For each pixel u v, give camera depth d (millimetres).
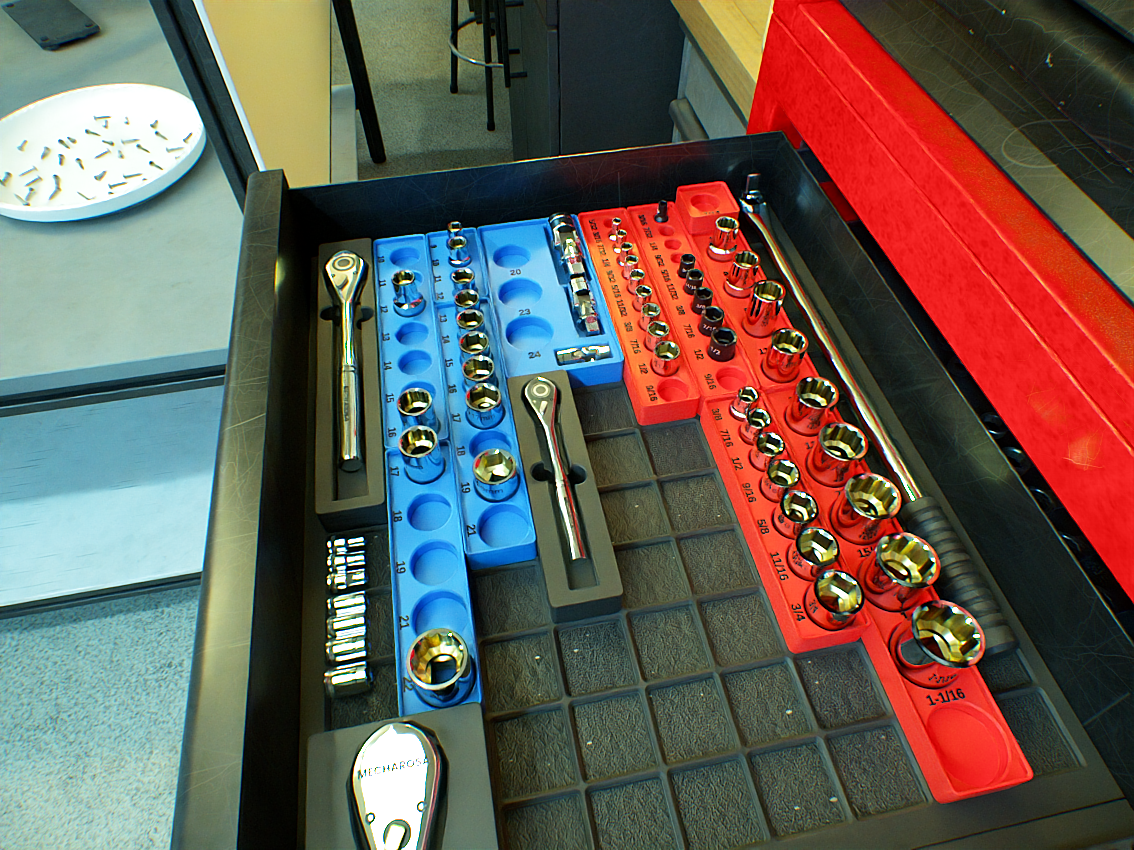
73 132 1030
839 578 388
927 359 451
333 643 390
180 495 1234
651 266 563
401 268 563
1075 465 346
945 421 444
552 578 397
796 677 388
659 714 380
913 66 459
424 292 546
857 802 355
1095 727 364
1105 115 322
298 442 464
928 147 417
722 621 411
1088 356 328
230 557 351
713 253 565
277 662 357
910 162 431
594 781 358
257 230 503
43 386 780
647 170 600
